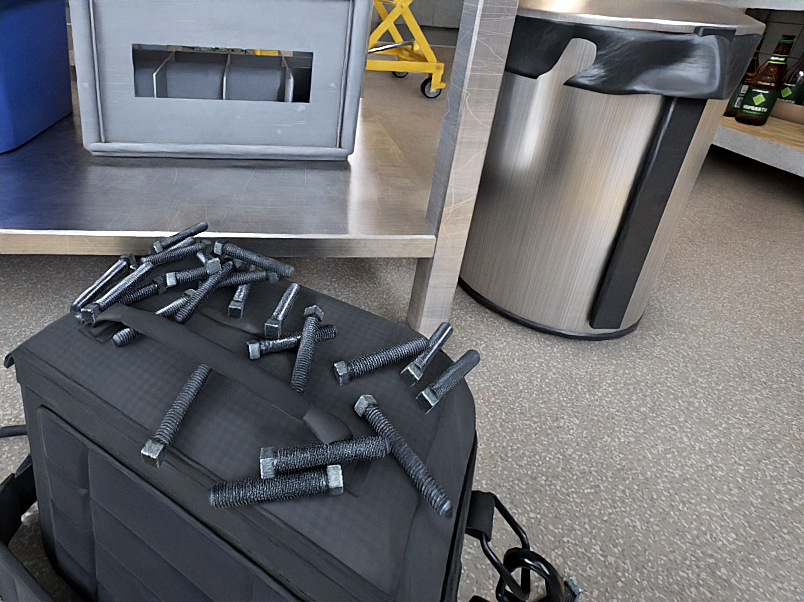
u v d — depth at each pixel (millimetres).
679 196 572
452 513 235
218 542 232
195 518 240
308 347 282
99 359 279
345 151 698
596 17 510
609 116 531
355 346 306
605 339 631
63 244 481
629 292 592
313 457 216
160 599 268
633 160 540
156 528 250
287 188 610
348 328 321
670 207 572
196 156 678
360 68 658
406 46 2076
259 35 629
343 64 658
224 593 233
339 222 536
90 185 576
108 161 648
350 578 195
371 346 306
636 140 532
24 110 676
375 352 301
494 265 660
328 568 199
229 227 508
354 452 217
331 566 198
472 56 451
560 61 546
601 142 542
